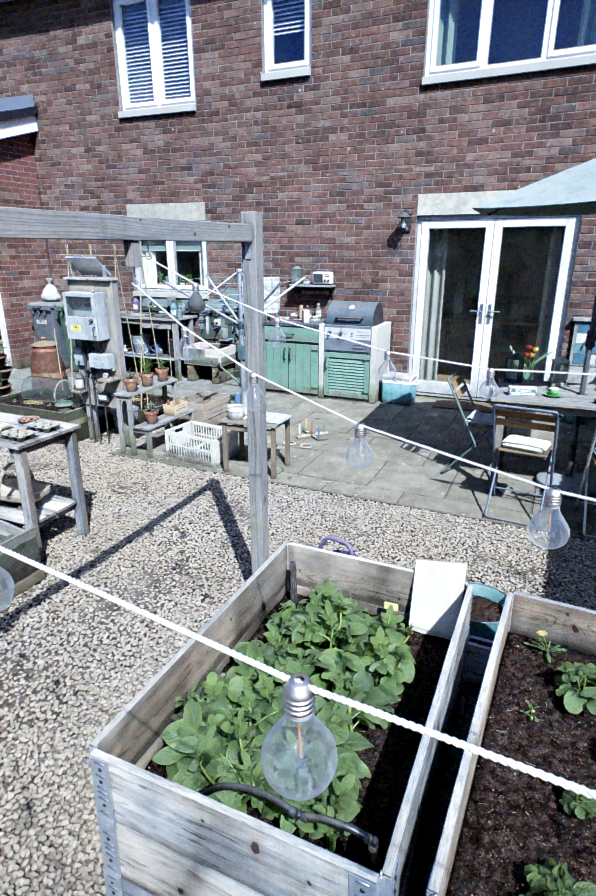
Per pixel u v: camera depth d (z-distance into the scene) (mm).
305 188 7055
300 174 7033
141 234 1823
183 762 1565
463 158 6260
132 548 3619
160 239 1909
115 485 4540
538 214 4629
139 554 3542
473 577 3279
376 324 6779
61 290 9115
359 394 6895
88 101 7940
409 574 2291
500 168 6145
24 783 2046
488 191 6251
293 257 7375
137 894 1566
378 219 6806
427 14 6027
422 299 6911
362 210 6856
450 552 3538
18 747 2182
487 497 4313
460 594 2209
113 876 1585
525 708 1829
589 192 3284
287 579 2548
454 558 3472
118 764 1446
